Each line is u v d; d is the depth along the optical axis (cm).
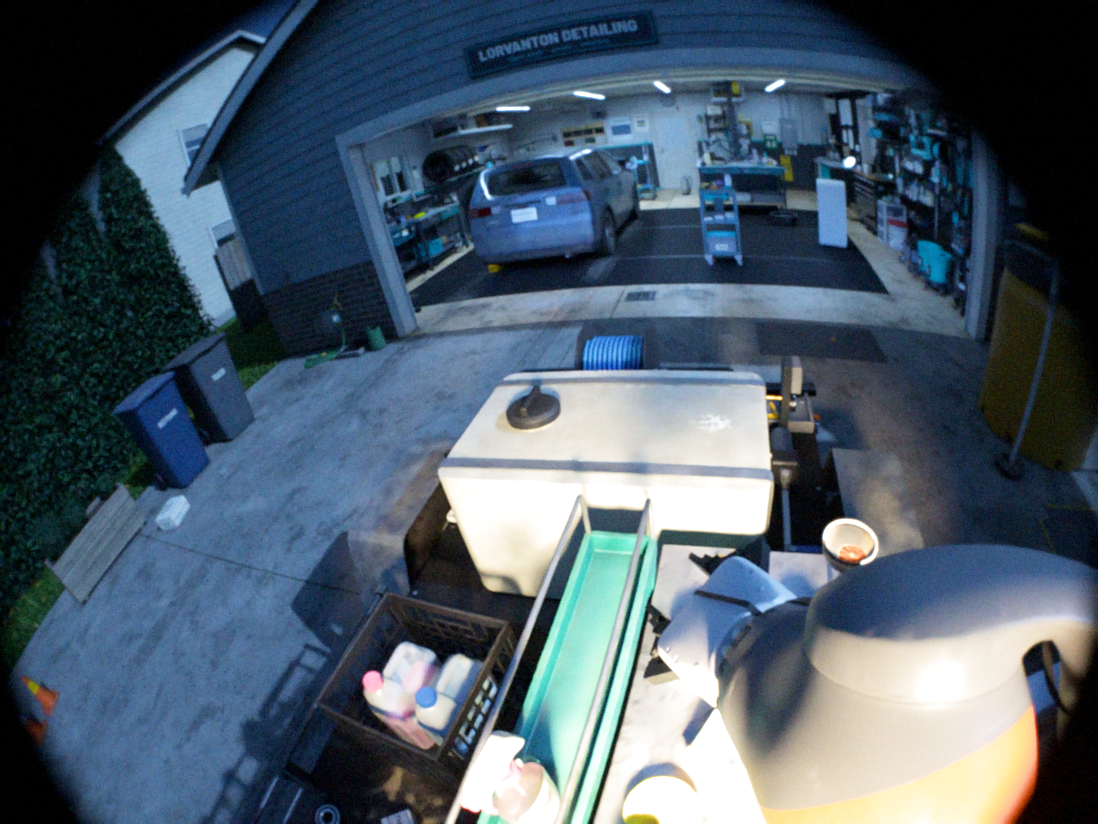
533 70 283.0
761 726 19.0
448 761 85.1
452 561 160.1
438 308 546.2
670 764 64.4
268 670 202.2
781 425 164.4
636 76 393.8
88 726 181.0
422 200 753.8
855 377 285.6
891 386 271.0
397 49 285.5
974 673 11.0
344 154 365.4
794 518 143.3
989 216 227.1
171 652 219.5
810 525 139.7
